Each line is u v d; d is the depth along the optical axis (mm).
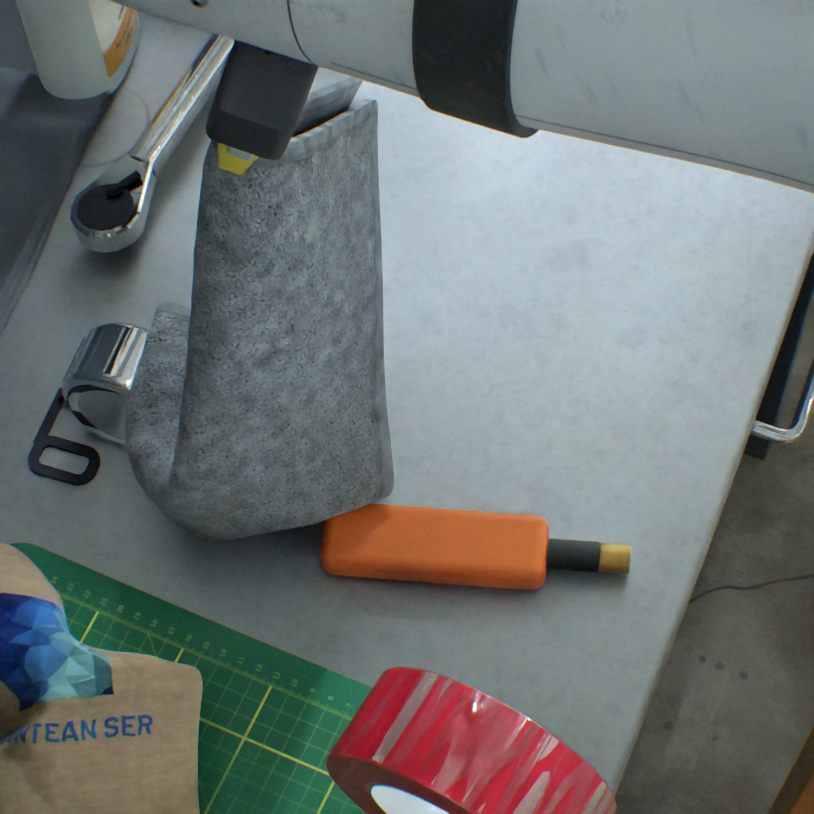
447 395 948
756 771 1748
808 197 1002
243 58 613
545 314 970
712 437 927
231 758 848
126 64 1064
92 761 795
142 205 984
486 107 379
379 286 857
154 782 808
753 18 340
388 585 894
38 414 954
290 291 785
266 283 771
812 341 1997
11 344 978
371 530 887
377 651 877
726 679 1799
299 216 766
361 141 808
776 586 1848
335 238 803
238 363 792
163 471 849
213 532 883
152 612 889
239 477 838
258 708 861
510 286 981
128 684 802
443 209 1009
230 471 833
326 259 801
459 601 888
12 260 1001
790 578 1852
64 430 949
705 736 1770
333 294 817
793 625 1825
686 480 915
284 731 854
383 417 882
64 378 906
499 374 953
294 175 749
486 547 880
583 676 864
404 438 936
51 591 844
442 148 1031
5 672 809
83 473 933
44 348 975
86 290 993
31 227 1012
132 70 1074
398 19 367
